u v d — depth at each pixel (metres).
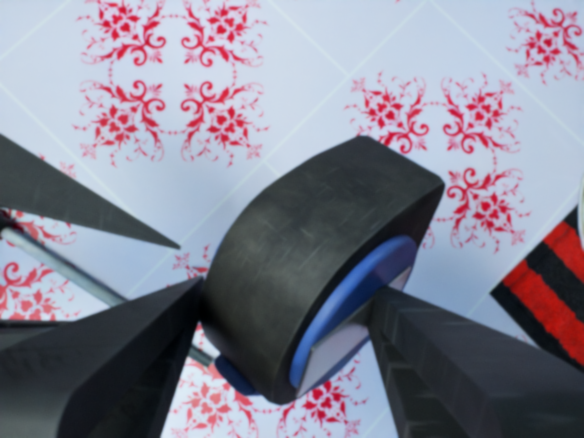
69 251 0.330
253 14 0.362
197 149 0.346
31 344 0.086
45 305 0.324
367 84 0.363
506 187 0.362
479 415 0.074
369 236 0.115
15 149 0.120
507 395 0.072
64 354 0.083
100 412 0.080
